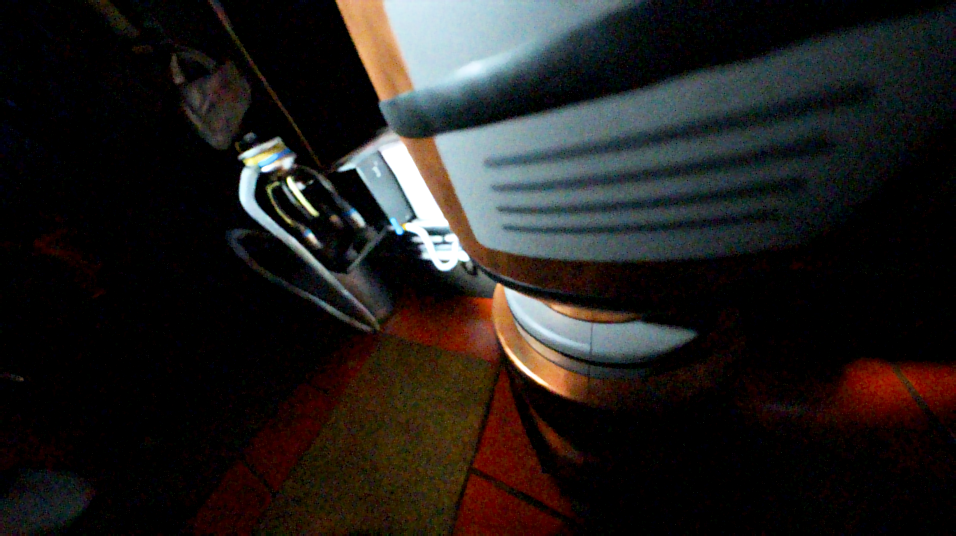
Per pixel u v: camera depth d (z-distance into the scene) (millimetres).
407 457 773
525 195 111
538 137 89
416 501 685
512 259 163
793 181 77
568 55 69
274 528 750
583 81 72
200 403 1272
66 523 969
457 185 133
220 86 815
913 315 527
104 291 901
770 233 94
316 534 705
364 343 1201
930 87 59
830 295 560
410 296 1349
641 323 287
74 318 2010
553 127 85
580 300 166
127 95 1319
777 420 575
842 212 86
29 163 2644
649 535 516
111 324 2176
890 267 484
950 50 54
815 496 486
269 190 685
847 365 604
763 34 55
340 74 1517
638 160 83
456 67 86
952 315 500
